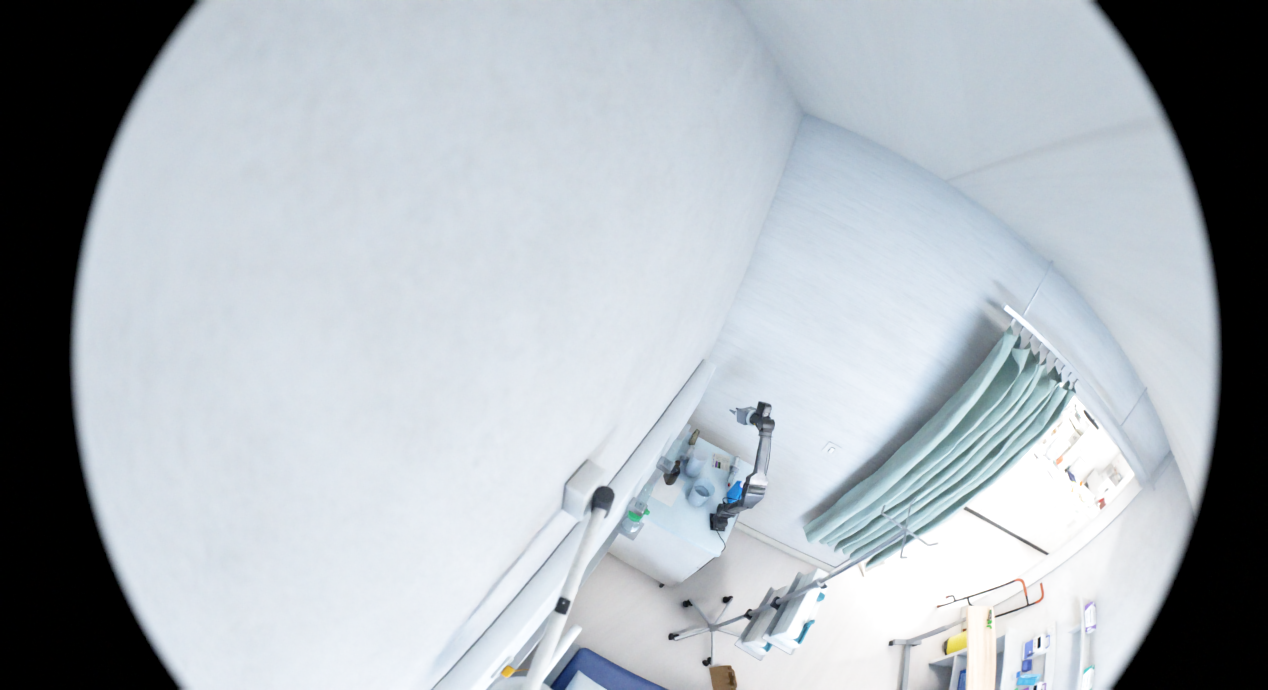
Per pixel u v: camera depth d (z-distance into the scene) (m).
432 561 0.313
